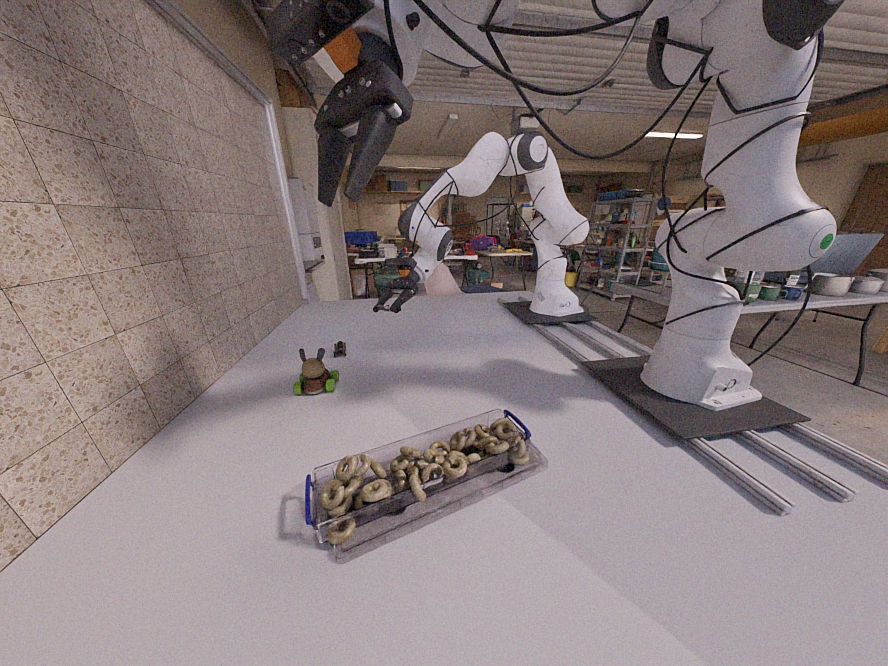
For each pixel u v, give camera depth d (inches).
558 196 38.20
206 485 17.37
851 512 15.39
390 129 10.28
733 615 11.44
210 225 29.75
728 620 11.30
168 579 12.79
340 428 22.07
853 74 85.58
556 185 37.55
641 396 23.95
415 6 10.77
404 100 10.06
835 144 187.46
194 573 13.00
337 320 46.51
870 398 78.06
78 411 16.68
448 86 91.97
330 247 107.20
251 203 38.64
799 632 10.95
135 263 20.95
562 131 197.99
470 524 14.98
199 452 19.89
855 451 18.39
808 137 156.69
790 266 17.23
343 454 19.59
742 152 17.41
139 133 22.03
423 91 95.87
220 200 31.76
